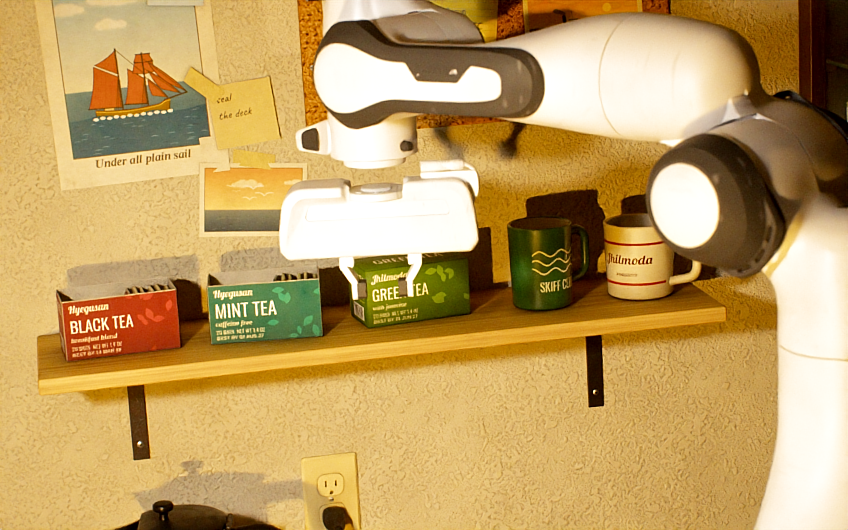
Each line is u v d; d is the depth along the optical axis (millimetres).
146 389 2395
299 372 2430
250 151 2359
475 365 2474
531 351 2485
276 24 2338
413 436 2476
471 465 2500
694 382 2538
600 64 1657
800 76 2460
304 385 2434
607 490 2544
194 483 2431
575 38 1679
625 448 2537
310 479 2455
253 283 2254
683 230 1553
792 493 1573
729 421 2559
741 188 1531
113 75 2310
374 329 2294
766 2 2454
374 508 2485
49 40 2288
